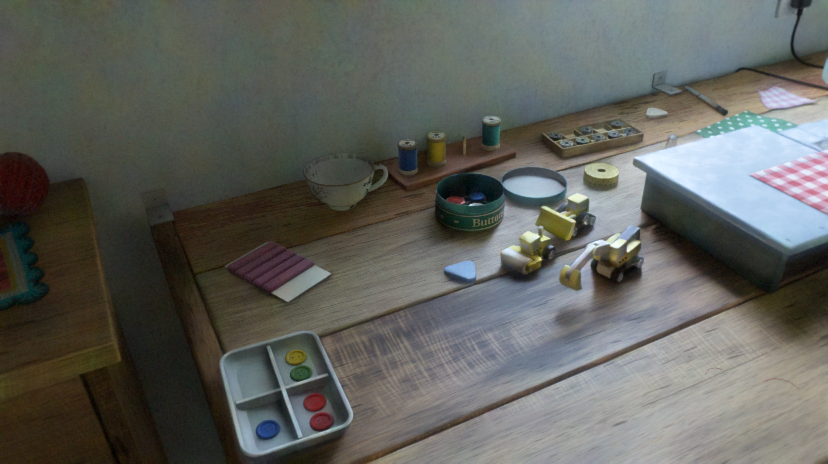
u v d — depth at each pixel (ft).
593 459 1.837
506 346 2.231
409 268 2.625
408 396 2.056
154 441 3.114
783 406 1.974
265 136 3.172
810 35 4.645
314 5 2.978
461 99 3.578
